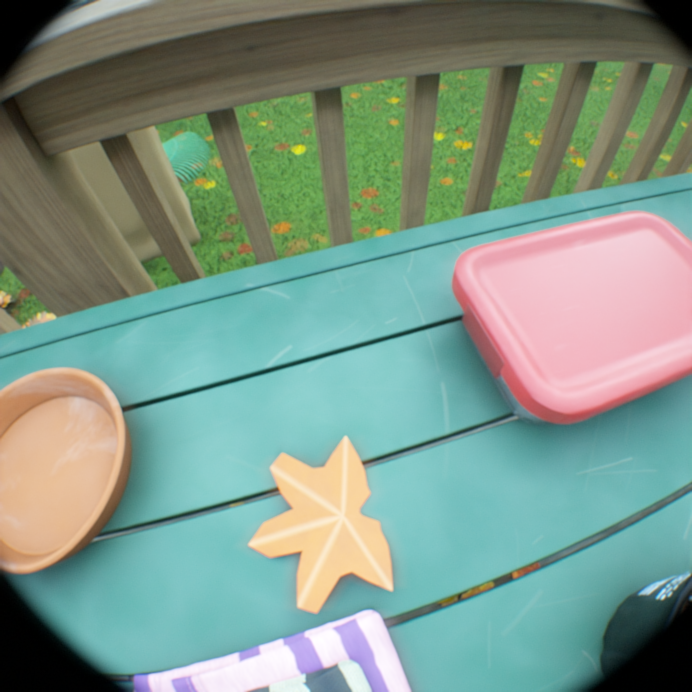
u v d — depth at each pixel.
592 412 0.204
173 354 0.303
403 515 0.226
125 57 0.315
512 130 1.892
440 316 0.314
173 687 0.162
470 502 0.229
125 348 0.309
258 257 0.609
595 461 0.238
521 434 0.252
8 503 0.225
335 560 0.205
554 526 0.217
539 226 0.375
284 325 0.316
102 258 0.452
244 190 0.509
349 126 2.010
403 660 0.181
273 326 0.316
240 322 0.320
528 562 0.206
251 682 0.169
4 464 0.242
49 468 0.241
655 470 0.230
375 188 1.658
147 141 1.129
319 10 0.288
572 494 0.227
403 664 0.180
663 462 0.233
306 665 0.174
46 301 0.544
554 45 0.419
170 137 2.071
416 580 0.205
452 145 1.851
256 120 2.112
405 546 0.216
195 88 0.359
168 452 0.255
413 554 0.213
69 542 0.194
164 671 0.178
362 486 0.236
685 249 0.269
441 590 0.201
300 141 1.938
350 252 0.363
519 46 0.411
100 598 0.200
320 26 0.346
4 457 0.245
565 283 0.257
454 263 0.349
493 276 0.263
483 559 0.209
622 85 0.552
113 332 0.320
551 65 2.515
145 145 1.136
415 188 0.590
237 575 0.209
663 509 0.216
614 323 0.235
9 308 1.334
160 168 1.211
